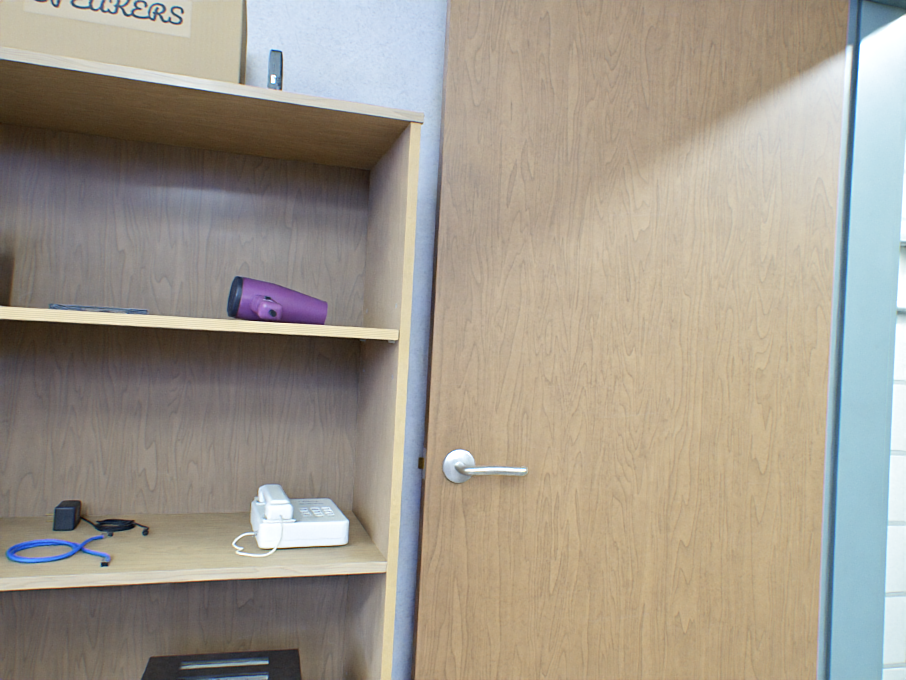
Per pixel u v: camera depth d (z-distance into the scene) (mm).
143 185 1498
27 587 1099
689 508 1548
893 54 1723
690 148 1548
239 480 1556
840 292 1699
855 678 1700
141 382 1499
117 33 1178
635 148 1523
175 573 1158
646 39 1527
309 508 1419
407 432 1678
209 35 1214
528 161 1475
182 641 1525
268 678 1257
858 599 1702
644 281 1527
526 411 1474
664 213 1536
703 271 1555
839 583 1686
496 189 1461
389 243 1388
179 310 1519
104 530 1360
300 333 1214
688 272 1548
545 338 1482
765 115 1585
